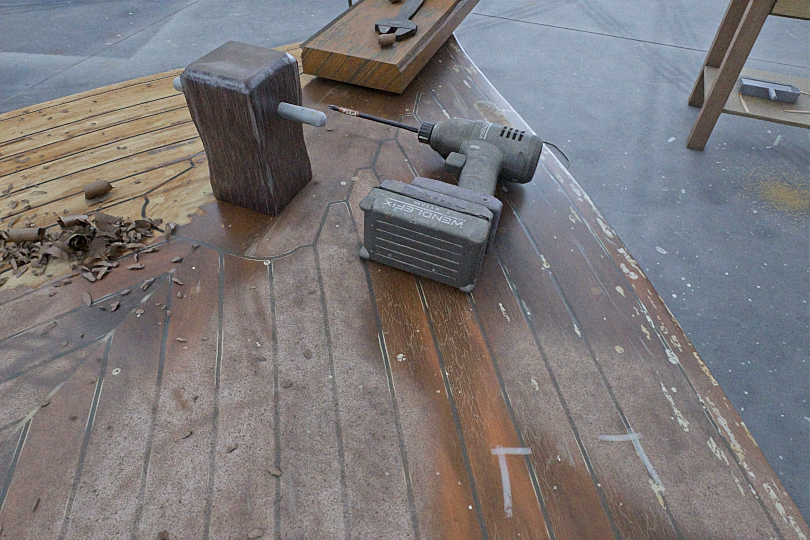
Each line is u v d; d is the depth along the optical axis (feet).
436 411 1.468
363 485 1.315
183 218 1.974
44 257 1.798
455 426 1.442
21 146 2.356
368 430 1.416
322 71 2.678
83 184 2.126
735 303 6.165
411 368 1.559
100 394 1.455
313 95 2.652
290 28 11.516
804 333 5.874
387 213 1.674
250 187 1.938
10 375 1.491
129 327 1.616
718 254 6.748
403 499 1.298
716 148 8.507
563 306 1.777
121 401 1.442
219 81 1.671
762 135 8.821
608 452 1.427
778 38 11.746
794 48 11.379
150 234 1.900
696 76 10.318
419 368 1.561
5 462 1.317
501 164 2.086
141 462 1.327
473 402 1.497
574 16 12.390
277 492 1.291
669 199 7.533
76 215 1.863
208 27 11.455
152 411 1.424
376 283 1.781
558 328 1.709
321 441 1.387
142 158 2.255
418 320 1.684
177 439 1.372
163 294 1.711
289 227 1.953
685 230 7.064
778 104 8.075
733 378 5.437
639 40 11.500
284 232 1.933
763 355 5.650
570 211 2.141
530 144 2.076
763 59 10.946
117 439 1.367
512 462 1.383
